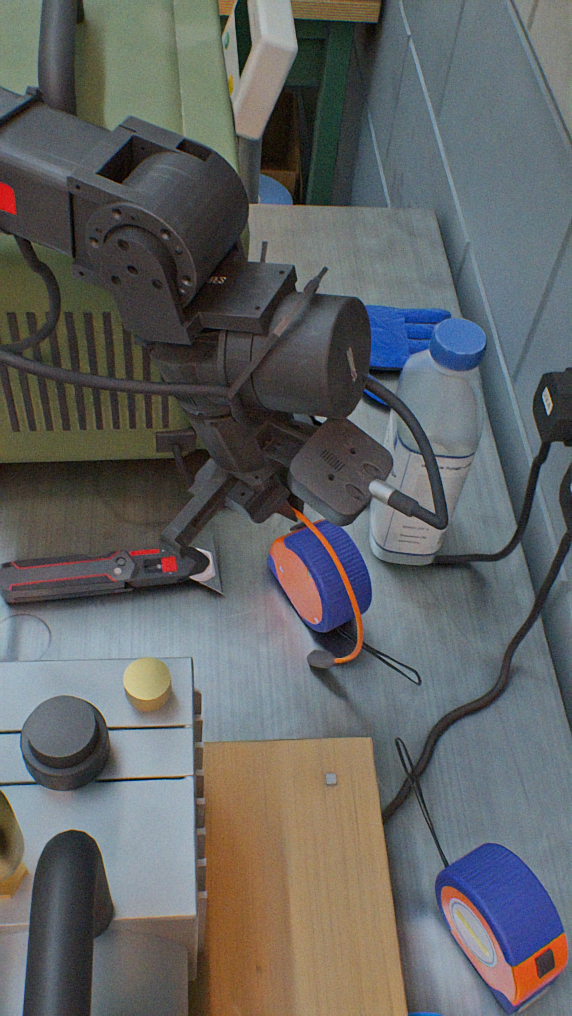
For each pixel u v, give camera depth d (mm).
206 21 868
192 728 458
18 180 462
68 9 719
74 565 804
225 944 549
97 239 464
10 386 778
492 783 747
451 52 1141
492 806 736
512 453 945
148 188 448
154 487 888
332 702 776
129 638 794
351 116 1790
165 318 474
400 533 819
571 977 669
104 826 427
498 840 721
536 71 875
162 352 511
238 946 549
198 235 452
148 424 832
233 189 474
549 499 850
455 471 751
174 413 827
